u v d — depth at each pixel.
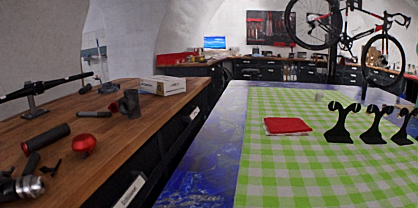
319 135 0.503
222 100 0.889
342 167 0.344
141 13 2.113
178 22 2.710
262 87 1.168
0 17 0.417
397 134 0.410
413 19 1.998
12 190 0.130
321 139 0.479
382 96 0.950
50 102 0.652
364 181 0.286
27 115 0.455
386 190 0.244
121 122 0.446
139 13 2.116
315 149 0.431
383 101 0.836
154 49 2.262
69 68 1.030
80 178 0.222
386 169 0.302
